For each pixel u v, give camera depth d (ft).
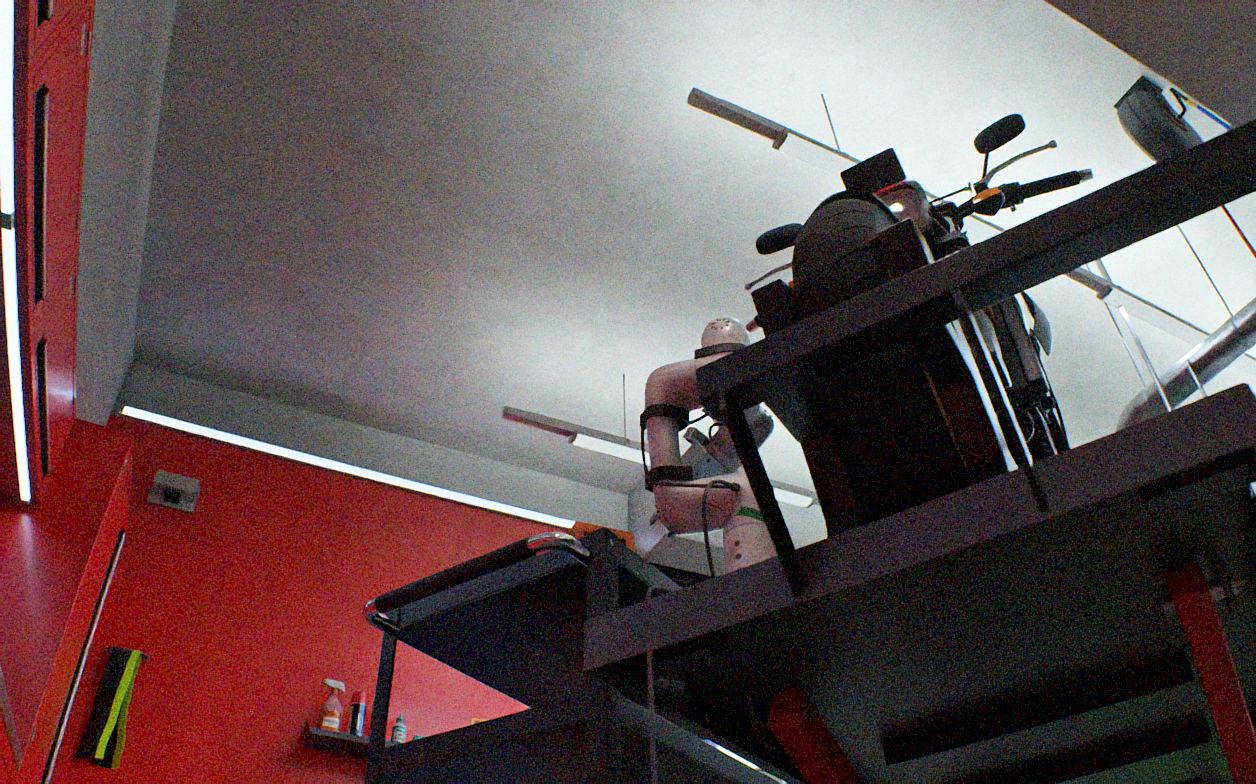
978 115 10.666
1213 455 2.678
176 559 12.021
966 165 11.226
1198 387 9.760
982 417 3.330
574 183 11.339
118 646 10.880
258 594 12.292
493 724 4.297
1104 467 2.870
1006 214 11.825
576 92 10.363
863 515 3.530
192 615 11.686
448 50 9.887
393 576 13.413
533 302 12.851
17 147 5.355
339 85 10.145
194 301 12.579
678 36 9.859
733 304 12.986
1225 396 2.748
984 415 3.327
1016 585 3.594
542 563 4.692
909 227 3.569
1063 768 5.355
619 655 3.580
